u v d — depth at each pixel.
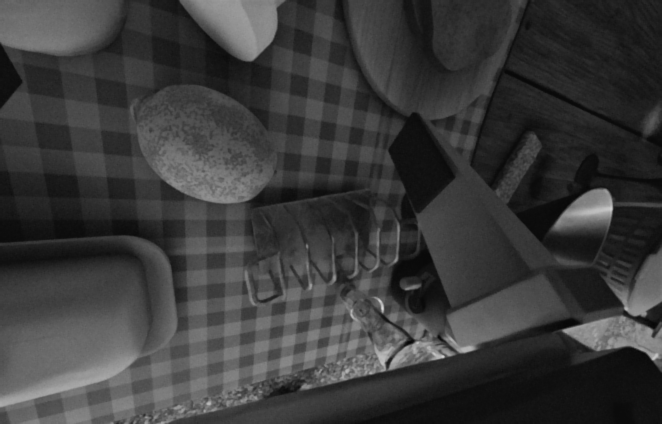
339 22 0.229
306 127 0.247
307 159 0.258
